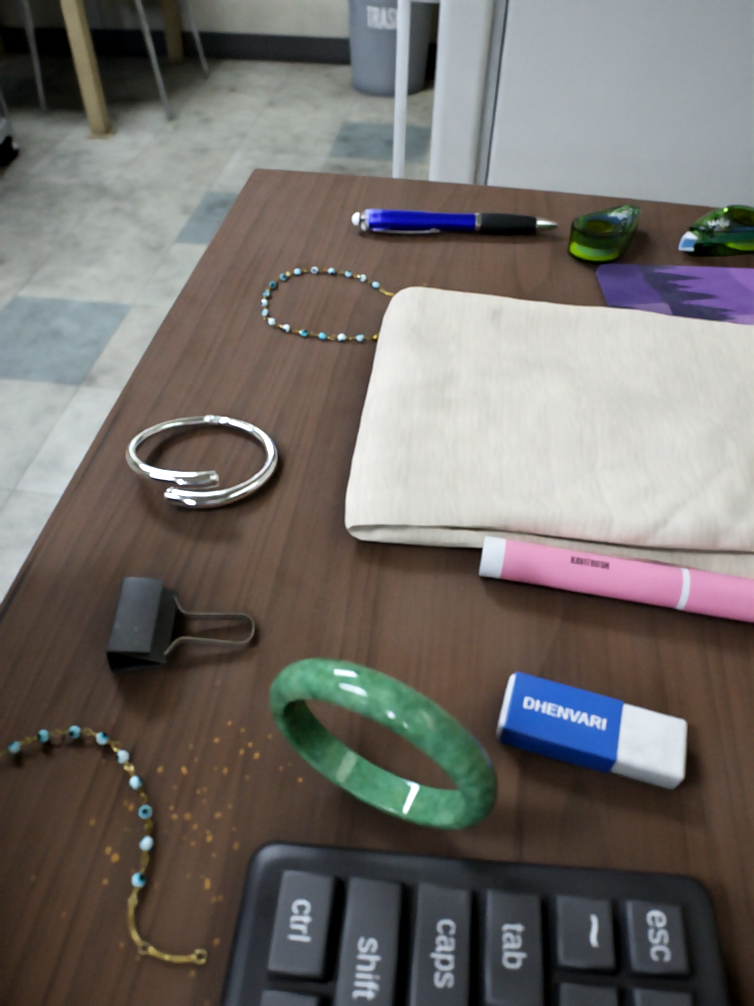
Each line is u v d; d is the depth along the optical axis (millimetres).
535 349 387
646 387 364
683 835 232
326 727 256
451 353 373
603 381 366
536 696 252
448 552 309
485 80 722
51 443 1413
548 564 287
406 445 330
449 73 715
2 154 2262
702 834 232
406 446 330
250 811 236
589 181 775
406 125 2507
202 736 252
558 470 324
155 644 266
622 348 387
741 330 402
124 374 1559
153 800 237
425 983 185
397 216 481
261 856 214
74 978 202
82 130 2455
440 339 384
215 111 2574
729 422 340
